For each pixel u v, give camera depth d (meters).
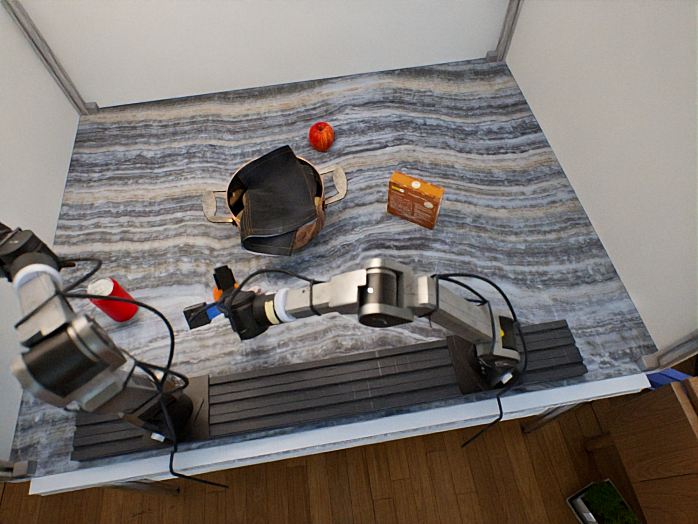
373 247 1.136
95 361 0.538
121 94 1.401
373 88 1.438
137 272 1.119
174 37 1.273
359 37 1.364
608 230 1.089
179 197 1.236
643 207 0.961
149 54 1.305
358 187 1.236
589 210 1.153
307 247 1.142
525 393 0.950
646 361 0.943
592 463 1.656
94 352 0.529
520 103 1.385
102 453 0.869
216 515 1.606
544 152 1.281
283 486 1.647
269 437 0.918
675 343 0.888
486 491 1.620
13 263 0.647
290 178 1.180
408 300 0.672
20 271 0.618
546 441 1.699
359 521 1.584
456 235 1.148
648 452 1.201
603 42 1.005
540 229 1.150
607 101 1.022
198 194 1.239
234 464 1.480
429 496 1.617
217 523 1.593
